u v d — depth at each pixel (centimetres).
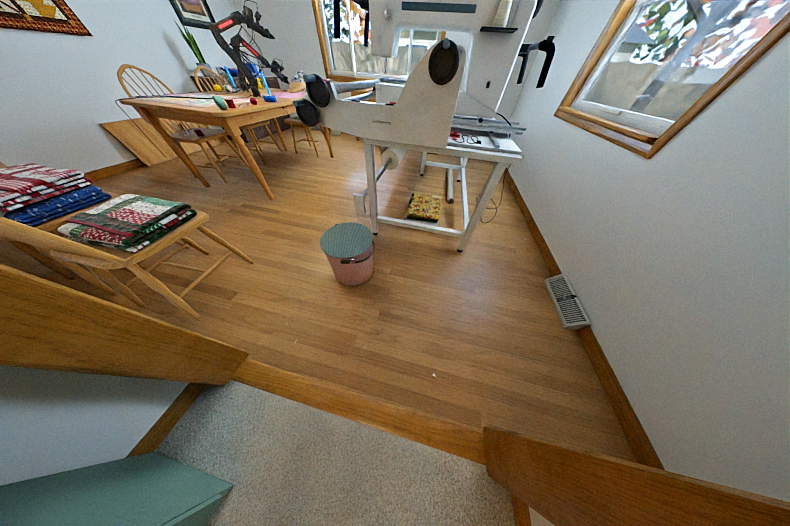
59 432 45.5
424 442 70.1
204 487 55.5
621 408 78.0
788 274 49.6
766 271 52.8
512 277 130.4
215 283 113.1
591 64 142.0
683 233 71.1
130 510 42.1
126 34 189.6
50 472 45.4
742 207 59.0
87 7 167.5
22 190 75.4
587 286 105.4
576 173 131.2
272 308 104.0
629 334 81.4
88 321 41.0
